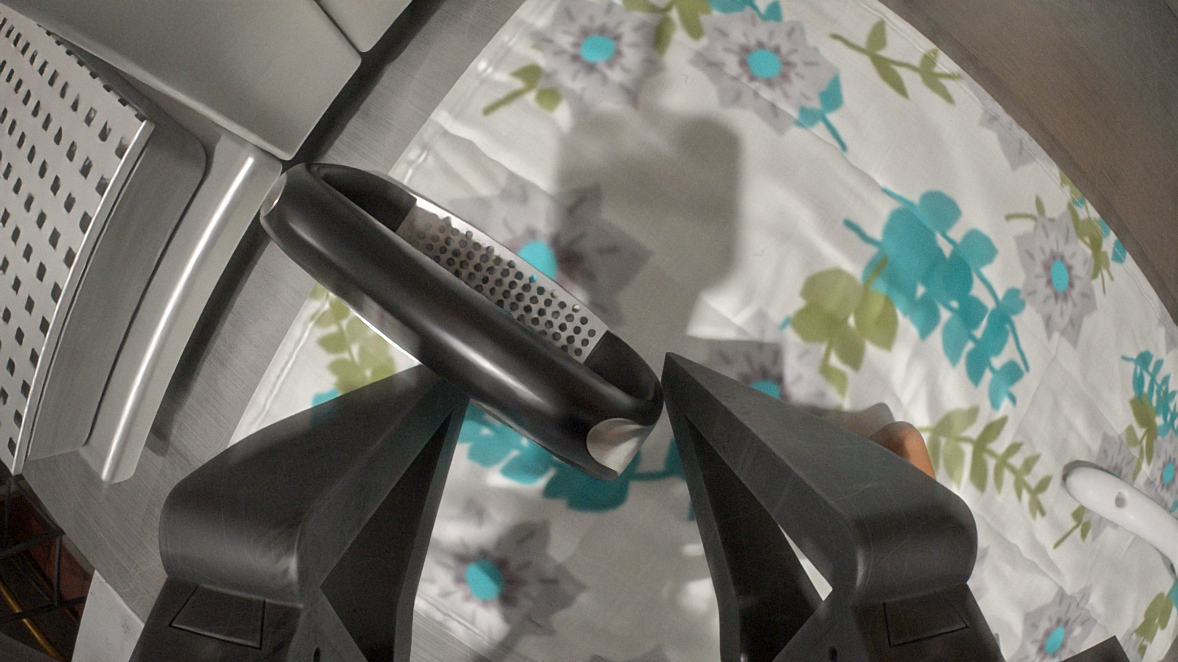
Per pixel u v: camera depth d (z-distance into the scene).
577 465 0.127
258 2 0.083
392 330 0.089
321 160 0.145
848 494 0.059
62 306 0.087
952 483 0.144
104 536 0.147
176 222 0.113
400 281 0.087
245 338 0.146
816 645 0.057
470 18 0.144
